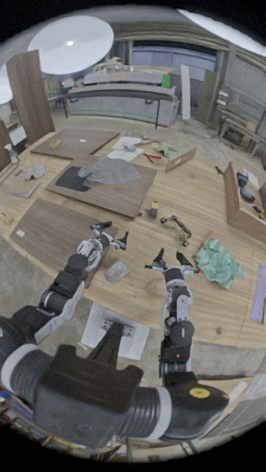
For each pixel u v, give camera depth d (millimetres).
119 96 2702
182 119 3655
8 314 1024
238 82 1609
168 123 2877
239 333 457
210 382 646
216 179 961
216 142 2895
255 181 2178
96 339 658
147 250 677
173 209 796
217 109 2822
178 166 1003
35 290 1199
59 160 1045
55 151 1071
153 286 574
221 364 825
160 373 238
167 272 389
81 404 53
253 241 705
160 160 1030
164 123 2931
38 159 1087
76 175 821
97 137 1169
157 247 685
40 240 669
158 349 985
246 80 1329
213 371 797
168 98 2274
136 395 92
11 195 864
